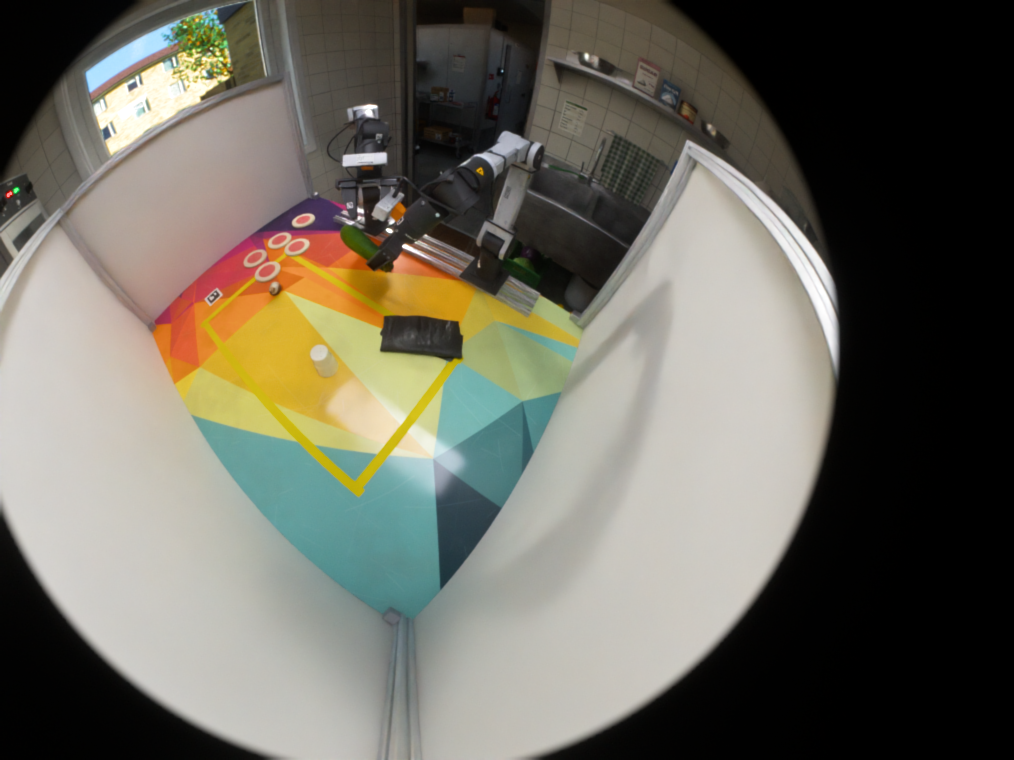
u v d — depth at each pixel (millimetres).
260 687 62
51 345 147
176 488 287
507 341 698
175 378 642
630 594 82
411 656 214
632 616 61
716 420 105
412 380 645
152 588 93
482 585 292
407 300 772
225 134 610
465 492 507
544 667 75
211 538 259
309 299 782
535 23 1787
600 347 499
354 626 273
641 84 437
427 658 196
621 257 926
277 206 1017
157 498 224
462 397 620
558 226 1072
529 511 362
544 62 759
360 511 489
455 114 3077
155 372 548
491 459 542
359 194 801
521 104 3294
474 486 513
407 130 1771
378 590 395
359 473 532
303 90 1014
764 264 64
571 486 297
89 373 236
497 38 1789
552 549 228
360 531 466
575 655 67
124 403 306
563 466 362
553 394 615
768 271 59
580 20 370
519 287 789
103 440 191
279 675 94
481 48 1926
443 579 407
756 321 78
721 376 116
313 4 530
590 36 432
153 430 350
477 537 454
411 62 1250
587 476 275
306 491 508
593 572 139
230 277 855
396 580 408
